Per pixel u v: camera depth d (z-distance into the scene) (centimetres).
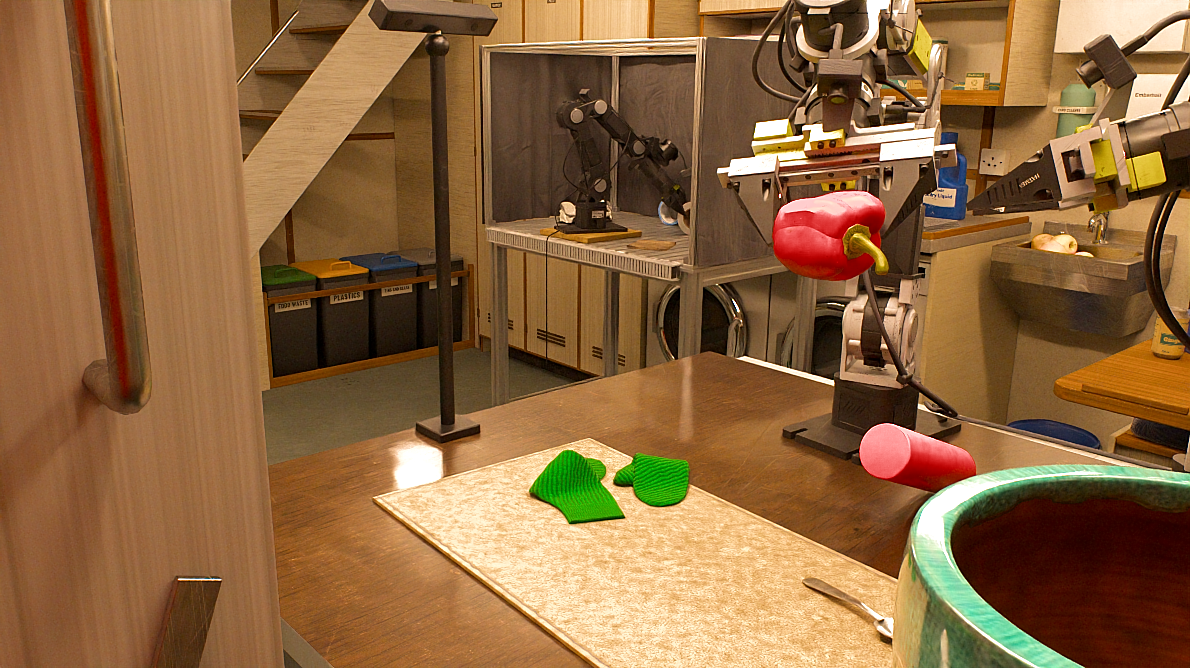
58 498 41.3
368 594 82.9
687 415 128.4
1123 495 57.8
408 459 112.5
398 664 72.9
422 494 102.1
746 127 258.3
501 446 116.8
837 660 73.4
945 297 291.5
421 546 91.5
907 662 46.7
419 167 513.0
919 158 77.9
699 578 85.4
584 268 415.6
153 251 41.9
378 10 102.0
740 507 100.7
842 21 81.5
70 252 39.7
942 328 294.2
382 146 525.3
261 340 420.3
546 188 343.3
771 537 93.3
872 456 94.1
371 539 92.8
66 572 42.1
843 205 74.7
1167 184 65.5
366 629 77.6
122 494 43.1
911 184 77.6
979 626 41.4
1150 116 65.9
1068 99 294.7
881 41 91.9
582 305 420.7
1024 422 320.9
